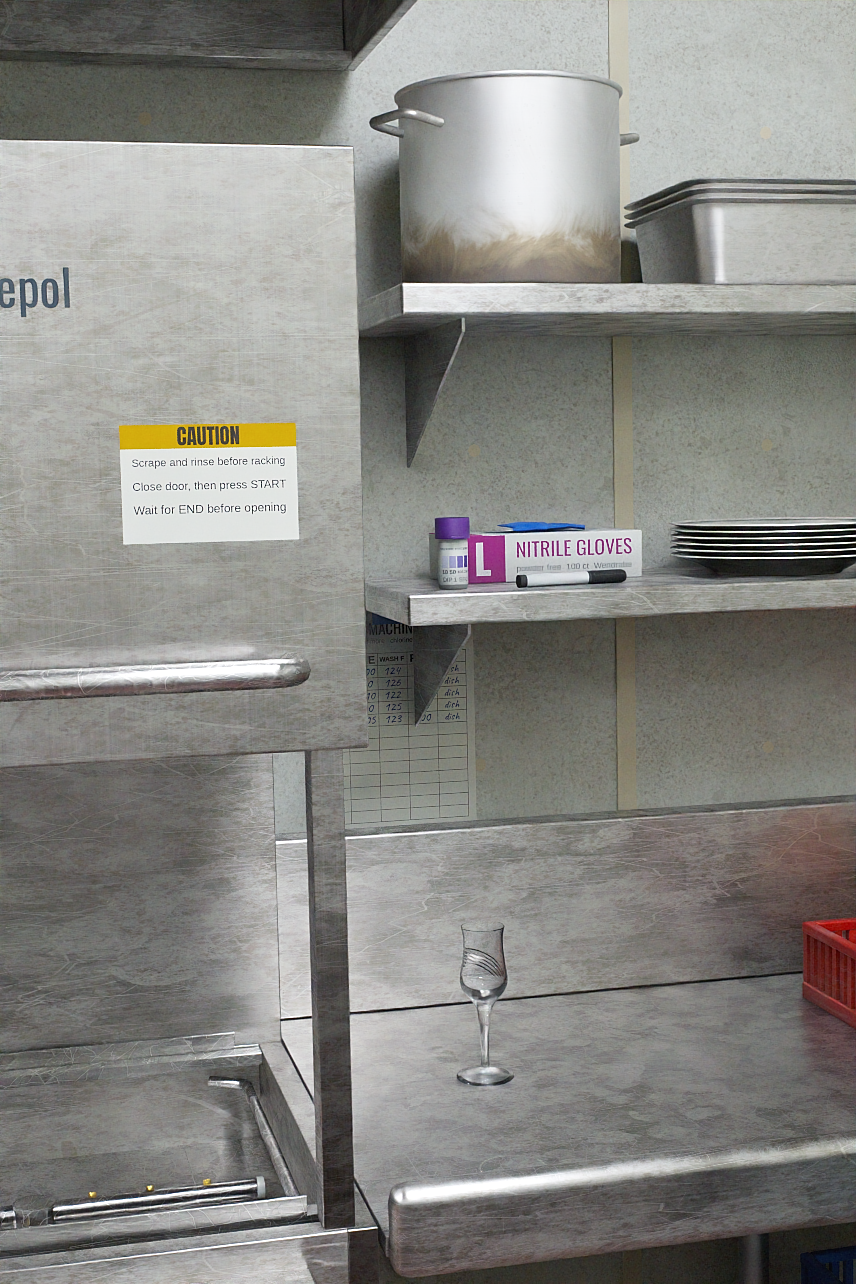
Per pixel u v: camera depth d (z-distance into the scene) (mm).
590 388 2389
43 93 2196
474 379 2352
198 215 1536
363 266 2305
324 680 1596
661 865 2403
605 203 2087
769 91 2411
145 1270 1620
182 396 1546
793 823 2442
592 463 2399
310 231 1559
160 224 1529
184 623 1563
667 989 2401
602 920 2390
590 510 2404
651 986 2483
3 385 1511
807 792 2512
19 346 1511
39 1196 1910
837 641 2503
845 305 2105
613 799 2446
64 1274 1604
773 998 2350
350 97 2283
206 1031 2192
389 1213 1624
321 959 1637
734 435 2442
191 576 1561
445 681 2362
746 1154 1689
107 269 1522
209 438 1554
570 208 2050
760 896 2440
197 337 1544
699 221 2110
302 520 1579
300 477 1575
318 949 1635
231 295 1548
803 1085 2021
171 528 1553
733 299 2073
